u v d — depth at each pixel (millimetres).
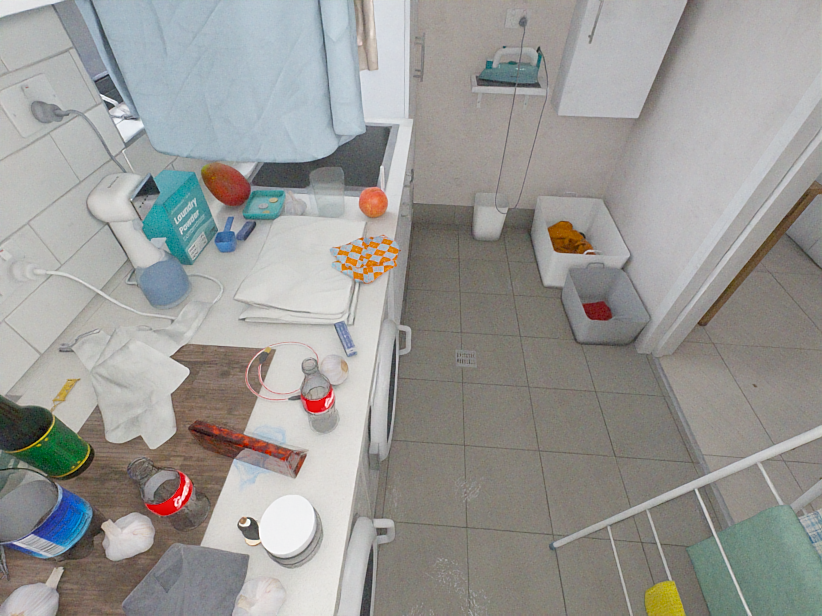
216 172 1073
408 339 1408
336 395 728
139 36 830
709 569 887
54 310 800
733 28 1478
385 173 1314
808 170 1235
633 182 2126
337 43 787
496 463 1562
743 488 1514
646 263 1952
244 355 783
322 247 998
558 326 2072
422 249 2511
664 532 1403
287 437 670
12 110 692
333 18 758
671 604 894
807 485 1527
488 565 1324
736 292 2277
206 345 799
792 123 1196
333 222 1038
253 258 999
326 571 538
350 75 833
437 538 1377
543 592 1275
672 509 1456
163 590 504
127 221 722
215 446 617
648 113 2022
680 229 1706
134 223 764
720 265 1531
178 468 628
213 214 1133
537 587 1284
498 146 2307
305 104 912
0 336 703
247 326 841
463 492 1484
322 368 708
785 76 1245
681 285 1658
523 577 1302
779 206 1326
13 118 695
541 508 1450
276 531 509
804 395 1806
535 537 1384
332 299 875
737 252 1467
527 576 1304
